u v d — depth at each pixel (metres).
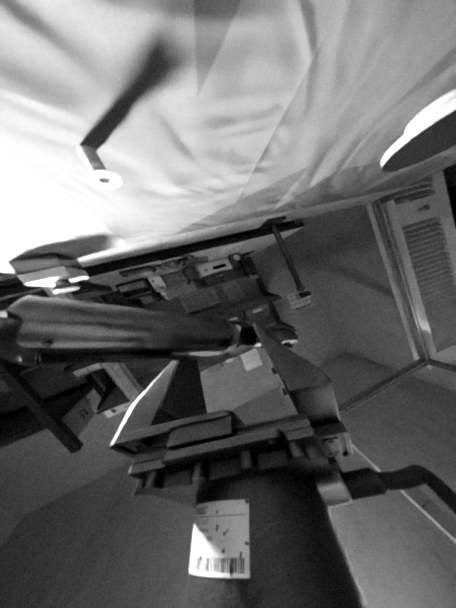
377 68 0.141
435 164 0.429
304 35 0.107
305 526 0.059
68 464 1.179
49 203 0.185
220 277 1.048
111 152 0.147
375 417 1.094
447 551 0.587
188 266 0.857
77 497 1.141
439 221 0.799
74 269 0.332
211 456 0.069
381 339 1.391
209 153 0.179
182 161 0.180
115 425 1.248
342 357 1.785
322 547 0.056
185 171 0.196
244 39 0.101
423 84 0.171
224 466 0.071
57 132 0.120
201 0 0.083
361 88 0.156
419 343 0.772
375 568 0.595
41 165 0.140
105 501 1.065
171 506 0.941
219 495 0.068
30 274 0.293
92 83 0.101
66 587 0.759
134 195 0.211
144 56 0.096
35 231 0.226
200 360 1.202
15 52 0.082
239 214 0.378
